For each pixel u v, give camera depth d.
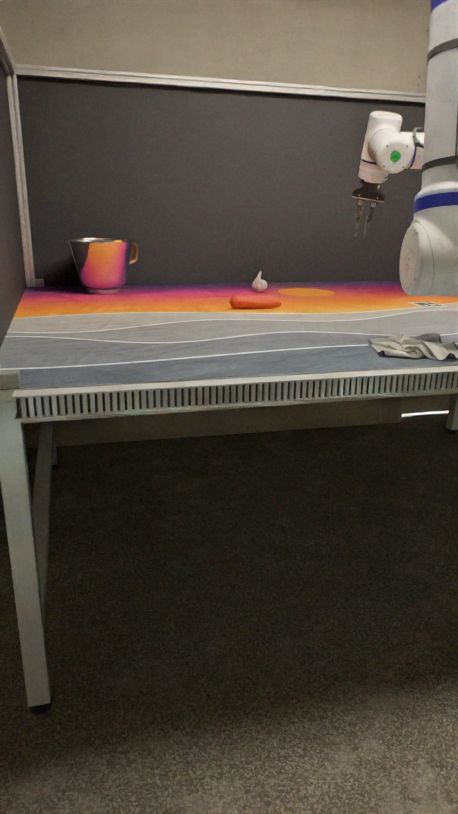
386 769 1.146
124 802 1.075
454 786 1.115
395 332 1.518
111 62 2.173
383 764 1.156
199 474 2.369
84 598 1.622
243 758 1.164
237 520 2.032
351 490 2.260
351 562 1.806
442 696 1.319
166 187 2.194
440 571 1.769
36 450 2.566
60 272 2.197
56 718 1.246
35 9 2.069
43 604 1.252
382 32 2.349
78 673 1.365
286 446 2.657
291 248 2.389
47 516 1.589
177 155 2.168
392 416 2.942
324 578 1.726
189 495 2.199
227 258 2.337
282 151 2.257
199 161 2.194
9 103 1.958
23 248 2.112
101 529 1.962
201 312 1.740
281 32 2.267
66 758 1.158
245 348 1.322
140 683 1.340
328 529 1.986
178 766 1.145
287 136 2.244
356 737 1.214
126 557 1.811
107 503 2.130
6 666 1.382
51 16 2.086
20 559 1.128
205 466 2.441
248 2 2.209
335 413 2.863
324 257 2.436
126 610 1.577
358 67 2.372
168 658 1.415
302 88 2.180
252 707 1.281
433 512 2.109
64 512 2.064
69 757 1.160
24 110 2.001
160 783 1.111
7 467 1.064
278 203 2.317
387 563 1.804
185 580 1.706
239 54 2.259
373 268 2.507
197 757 1.164
